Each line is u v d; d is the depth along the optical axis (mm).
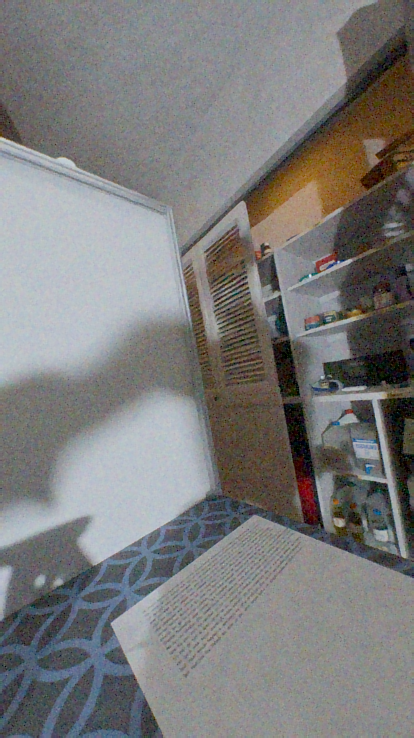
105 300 511
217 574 363
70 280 471
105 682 246
